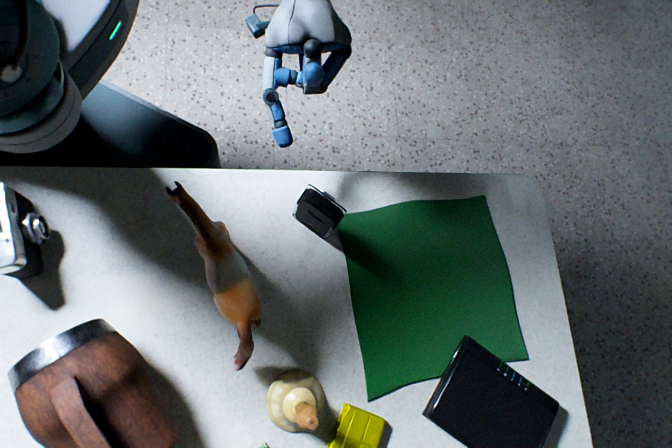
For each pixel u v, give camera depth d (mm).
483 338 656
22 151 412
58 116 402
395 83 1528
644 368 1443
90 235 572
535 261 716
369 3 1599
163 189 611
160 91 1323
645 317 1499
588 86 1738
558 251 1491
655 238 1604
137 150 1006
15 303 531
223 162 1307
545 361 671
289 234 634
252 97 1388
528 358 663
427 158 1473
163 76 1338
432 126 1513
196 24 1414
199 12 1428
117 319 552
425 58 1588
